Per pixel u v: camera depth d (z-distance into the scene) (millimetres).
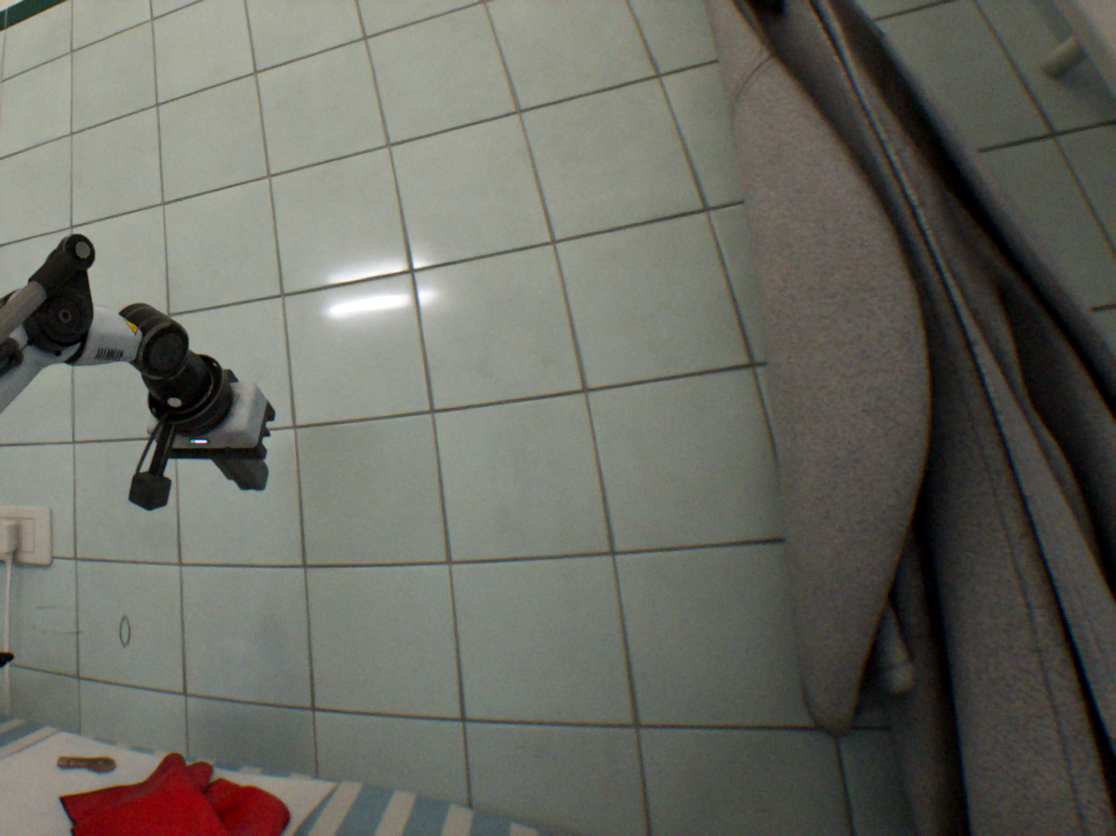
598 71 653
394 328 704
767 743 415
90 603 796
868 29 449
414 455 652
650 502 521
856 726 386
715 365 523
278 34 896
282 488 717
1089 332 301
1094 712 251
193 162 911
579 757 484
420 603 602
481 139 708
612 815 455
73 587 816
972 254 371
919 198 392
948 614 319
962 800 313
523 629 545
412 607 605
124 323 486
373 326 718
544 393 601
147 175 947
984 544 305
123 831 431
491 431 618
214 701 677
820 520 379
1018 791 259
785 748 407
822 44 429
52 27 1151
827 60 427
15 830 467
